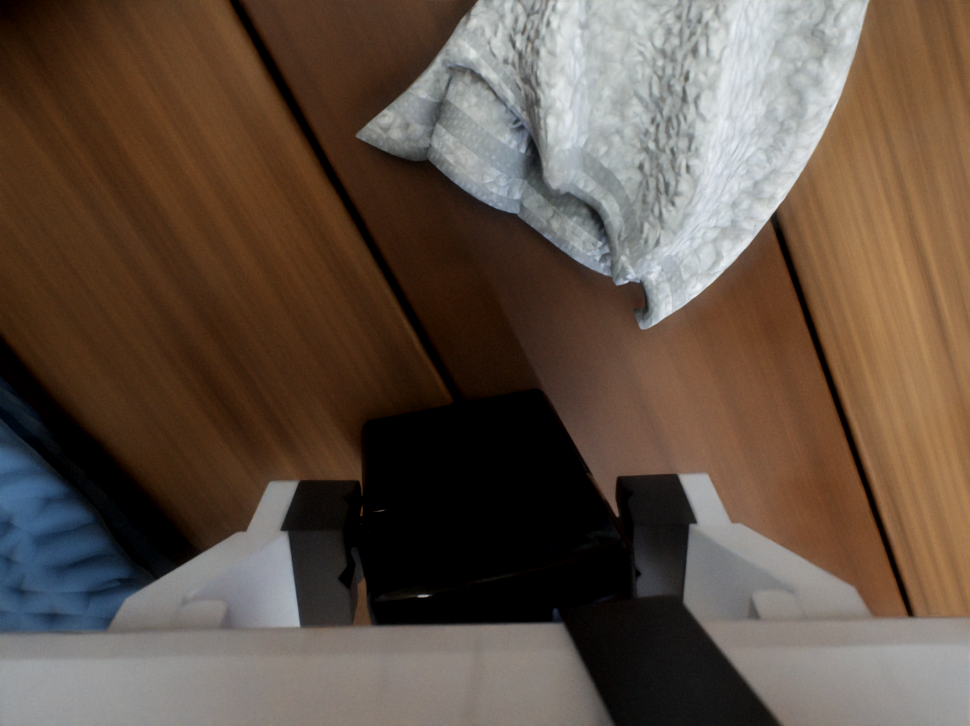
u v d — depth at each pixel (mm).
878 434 183
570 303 162
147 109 138
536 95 119
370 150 146
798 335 172
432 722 78
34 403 152
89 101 136
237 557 117
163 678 84
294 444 163
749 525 187
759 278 166
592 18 117
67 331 148
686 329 167
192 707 81
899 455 186
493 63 129
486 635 90
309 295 153
